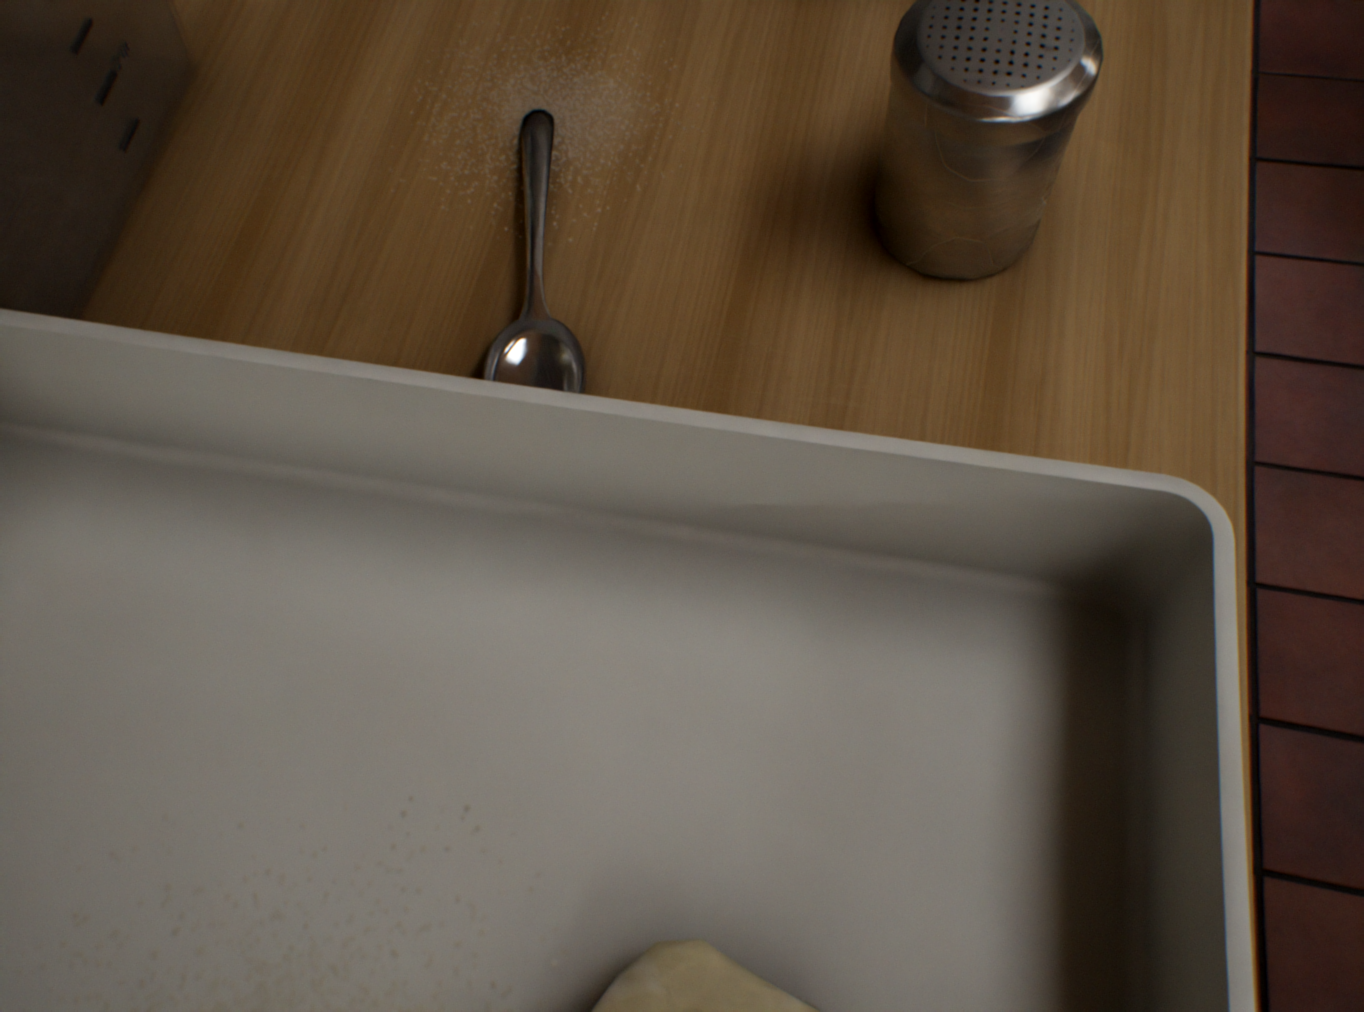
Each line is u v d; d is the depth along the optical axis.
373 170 0.602
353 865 0.439
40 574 0.495
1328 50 1.881
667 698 0.464
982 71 0.492
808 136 0.605
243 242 0.583
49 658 0.479
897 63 0.495
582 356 0.533
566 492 0.489
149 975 0.424
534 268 0.552
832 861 0.435
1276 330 1.653
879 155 0.598
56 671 0.476
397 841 0.442
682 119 0.613
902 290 0.561
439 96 0.624
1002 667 0.467
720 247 0.575
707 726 0.459
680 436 0.441
